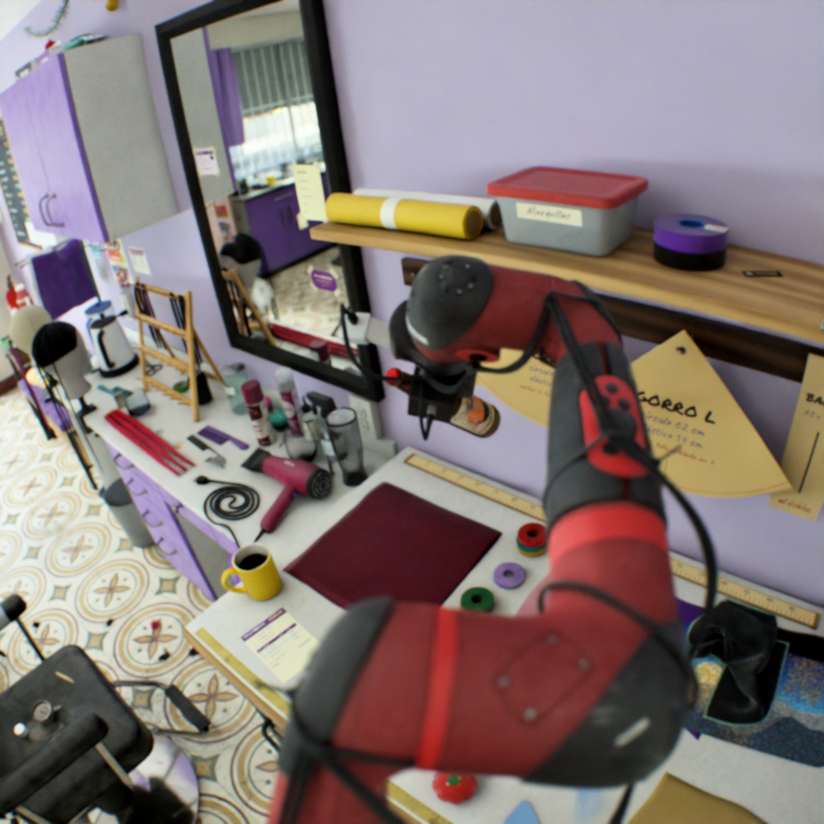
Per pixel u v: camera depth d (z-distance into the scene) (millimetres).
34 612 2227
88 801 1160
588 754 290
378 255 1299
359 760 287
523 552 1195
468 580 1163
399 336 696
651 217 873
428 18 918
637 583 361
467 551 1217
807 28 579
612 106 817
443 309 581
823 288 664
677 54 713
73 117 1381
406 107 1050
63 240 2508
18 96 1585
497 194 816
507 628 333
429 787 812
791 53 612
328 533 1305
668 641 327
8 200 3081
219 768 1652
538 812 757
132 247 2110
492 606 1078
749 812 683
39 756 995
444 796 772
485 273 587
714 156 760
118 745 1242
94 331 2162
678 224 742
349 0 989
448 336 602
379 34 995
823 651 889
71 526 2703
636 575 366
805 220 719
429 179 1107
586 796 766
